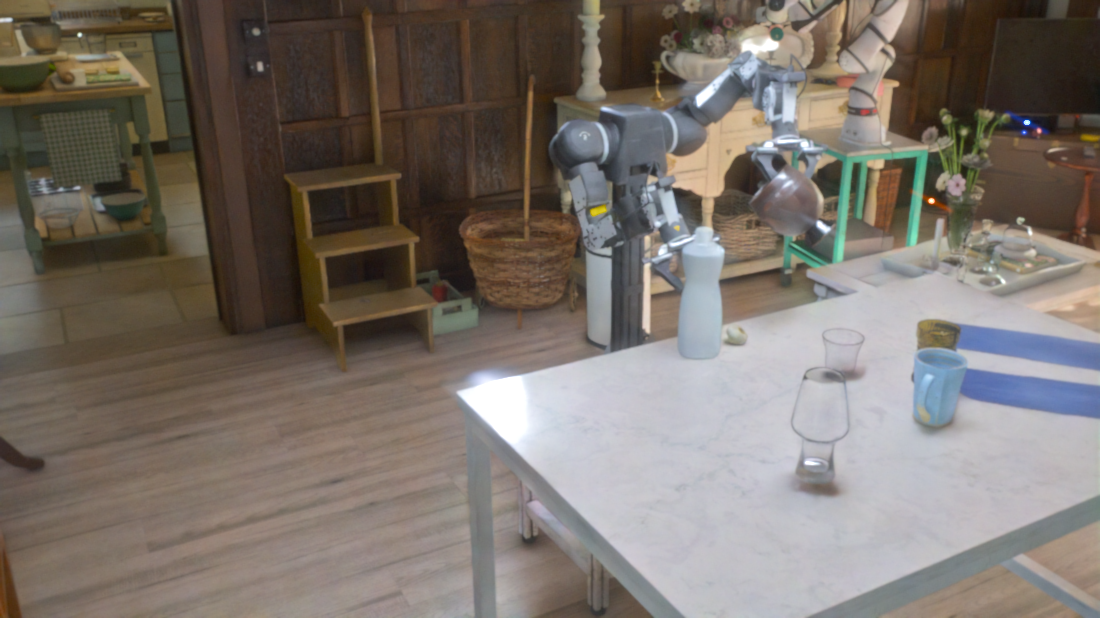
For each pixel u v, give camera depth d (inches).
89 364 158.12
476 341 164.26
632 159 91.88
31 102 184.98
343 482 124.85
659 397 74.94
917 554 56.79
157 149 290.55
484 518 79.21
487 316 174.10
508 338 165.21
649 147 92.44
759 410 72.85
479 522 79.10
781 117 83.86
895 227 217.55
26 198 191.20
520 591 104.71
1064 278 132.27
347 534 114.59
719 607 52.73
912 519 59.96
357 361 157.72
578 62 180.86
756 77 88.55
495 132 178.35
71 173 192.17
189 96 159.34
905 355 81.24
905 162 227.09
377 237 159.20
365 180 159.33
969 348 82.10
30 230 193.38
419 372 153.71
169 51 280.87
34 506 121.07
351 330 169.20
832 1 162.29
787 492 62.79
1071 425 70.30
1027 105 214.71
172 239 216.59
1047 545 111.16
